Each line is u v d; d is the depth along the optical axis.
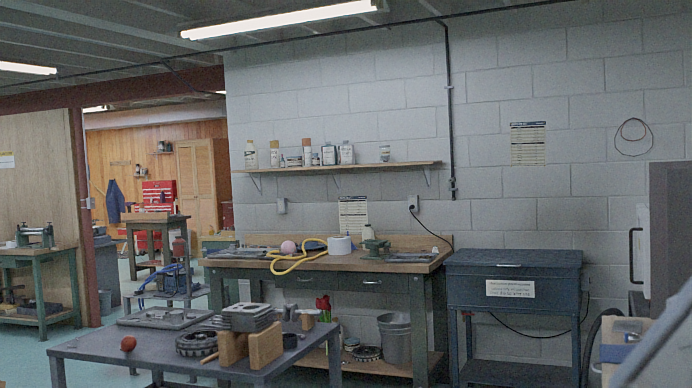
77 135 5.564
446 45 3.698
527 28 3.526
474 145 3.716
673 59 3.231
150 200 10.029
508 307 3.236
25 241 5.529
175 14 3.141
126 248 10.953
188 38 3.401
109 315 6.154
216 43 4.128
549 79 3.502
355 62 3.988
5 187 6.014
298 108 4.193
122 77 5.419
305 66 4.141
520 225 3.646
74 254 5.655
